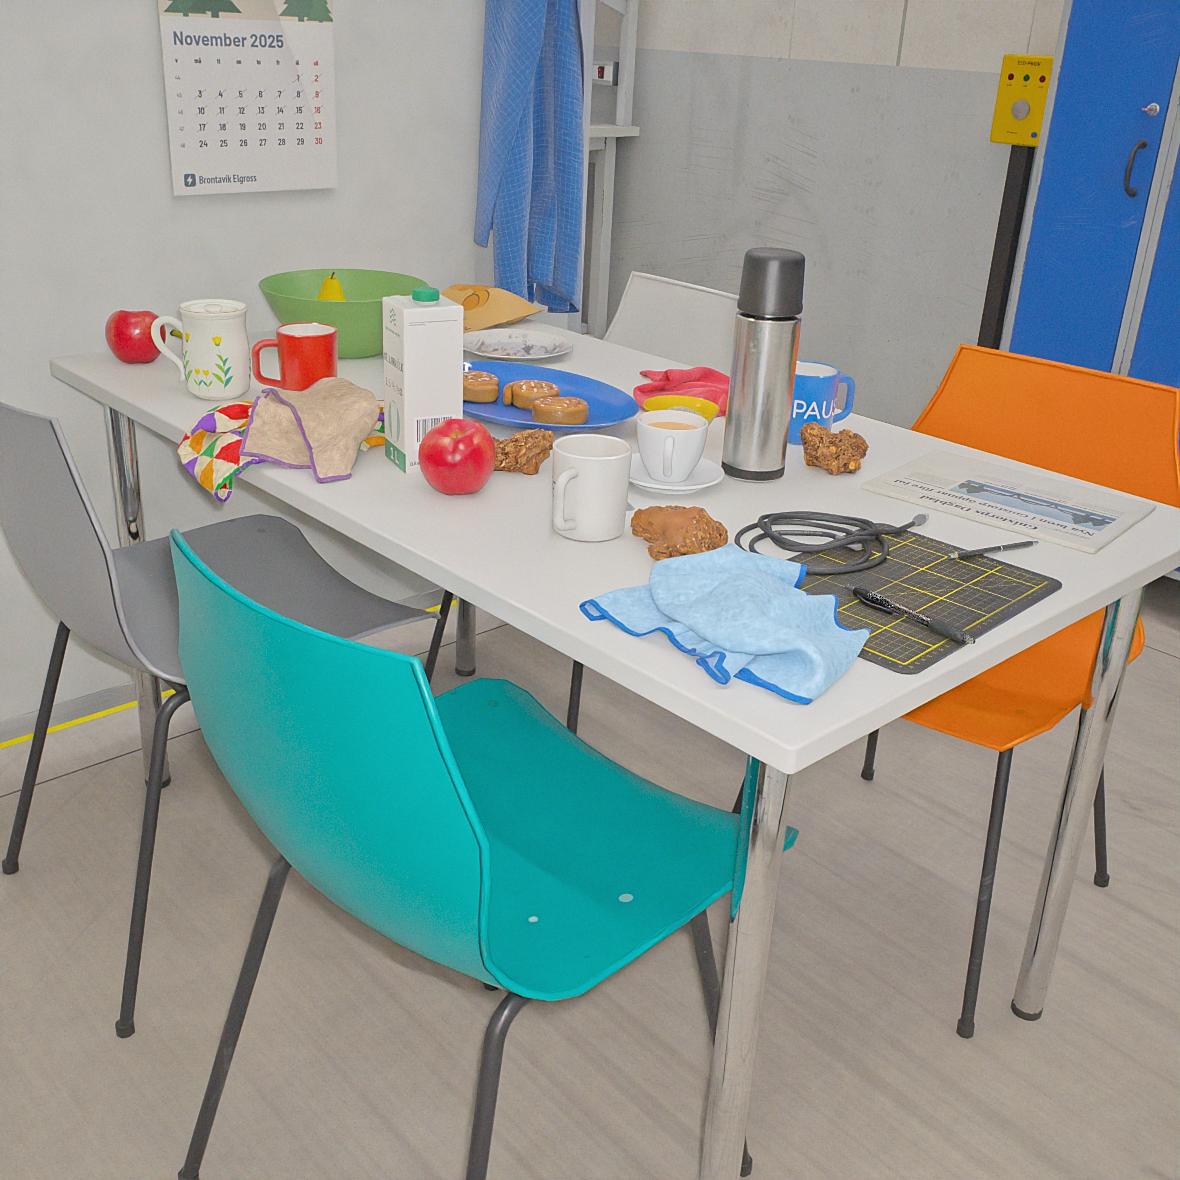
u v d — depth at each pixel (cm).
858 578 124.8
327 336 169.6
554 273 242.0
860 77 374.9
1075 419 184.3
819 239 399.4
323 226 220.0
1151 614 301.3
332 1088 156.8
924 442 169.2
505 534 131.8
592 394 177.4
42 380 195.5
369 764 96.6
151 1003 168.6
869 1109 157.9
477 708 150.3
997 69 343.8
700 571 115.2
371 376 186.3
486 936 99.6
